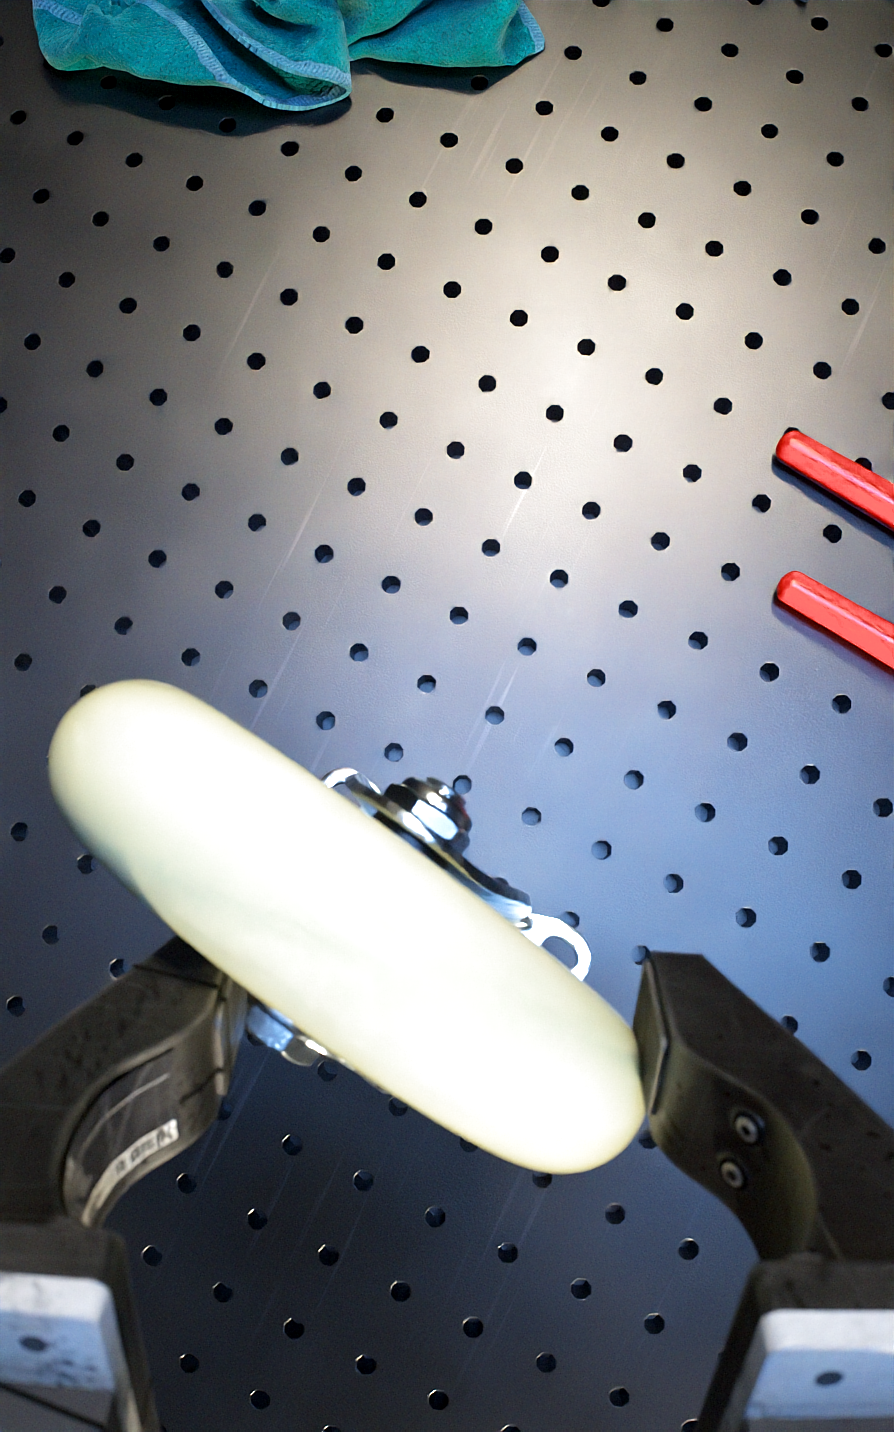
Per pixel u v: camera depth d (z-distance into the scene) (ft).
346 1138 1.145
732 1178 0.508
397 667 1.195
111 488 1.228
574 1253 1.125
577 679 1.186
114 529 1.223
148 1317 1.133
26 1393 0.356
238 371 1.236
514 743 1.181
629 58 1.259
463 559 1.204
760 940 1.150
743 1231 1.121
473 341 1.230
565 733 1.180
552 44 1.265
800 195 1.234
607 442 1.212
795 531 1.194
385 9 1.202
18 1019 1.170
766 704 1.175
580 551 1.200
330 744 1.189
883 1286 0.363
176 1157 1.150
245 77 1.252
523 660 1.190
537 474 1.211
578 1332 1.116
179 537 1.219
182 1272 1.137
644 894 1.159
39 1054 0.482
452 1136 1.141
